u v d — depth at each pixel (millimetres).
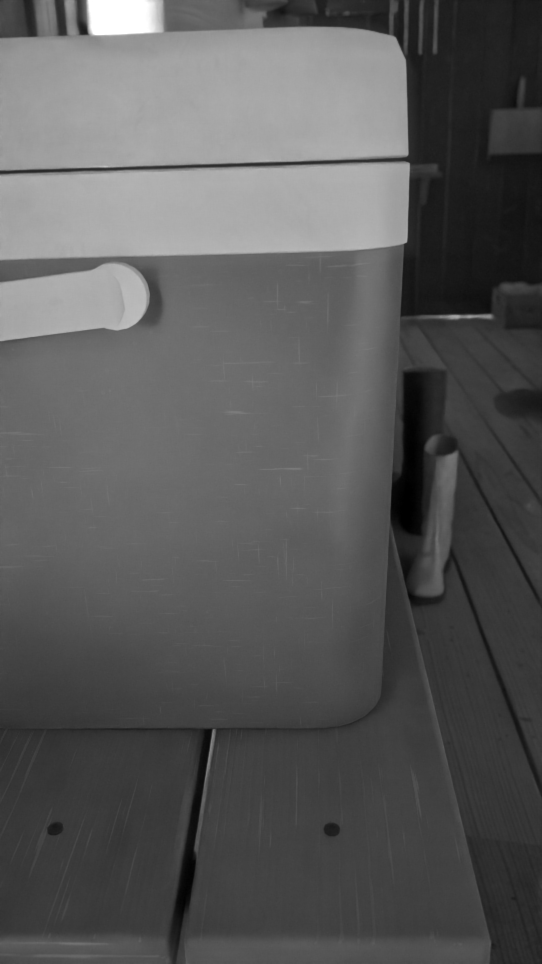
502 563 1601
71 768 430
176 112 335
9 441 392
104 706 450
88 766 431
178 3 1186
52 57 331
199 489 398
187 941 335
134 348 372
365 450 393
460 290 3924
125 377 377
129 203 347
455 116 3649
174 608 424
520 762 1080
